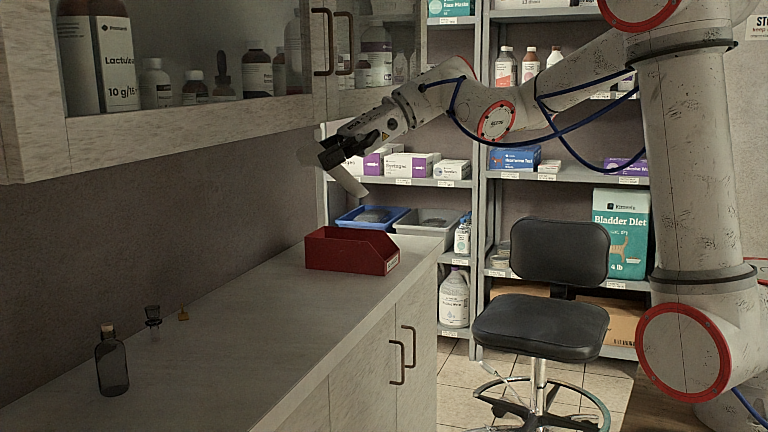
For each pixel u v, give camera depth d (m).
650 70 0.728
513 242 2.351
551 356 1.949
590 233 2.215
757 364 0.724
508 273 2.856
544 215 3.182
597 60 0.956
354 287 1.312
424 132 3.299
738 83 2.403
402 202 3.427
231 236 1.361
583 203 3.105
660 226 0.750
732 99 2.421
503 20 2.813
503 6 2.639
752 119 2.413
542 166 2.721
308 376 0.955
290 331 1.098
